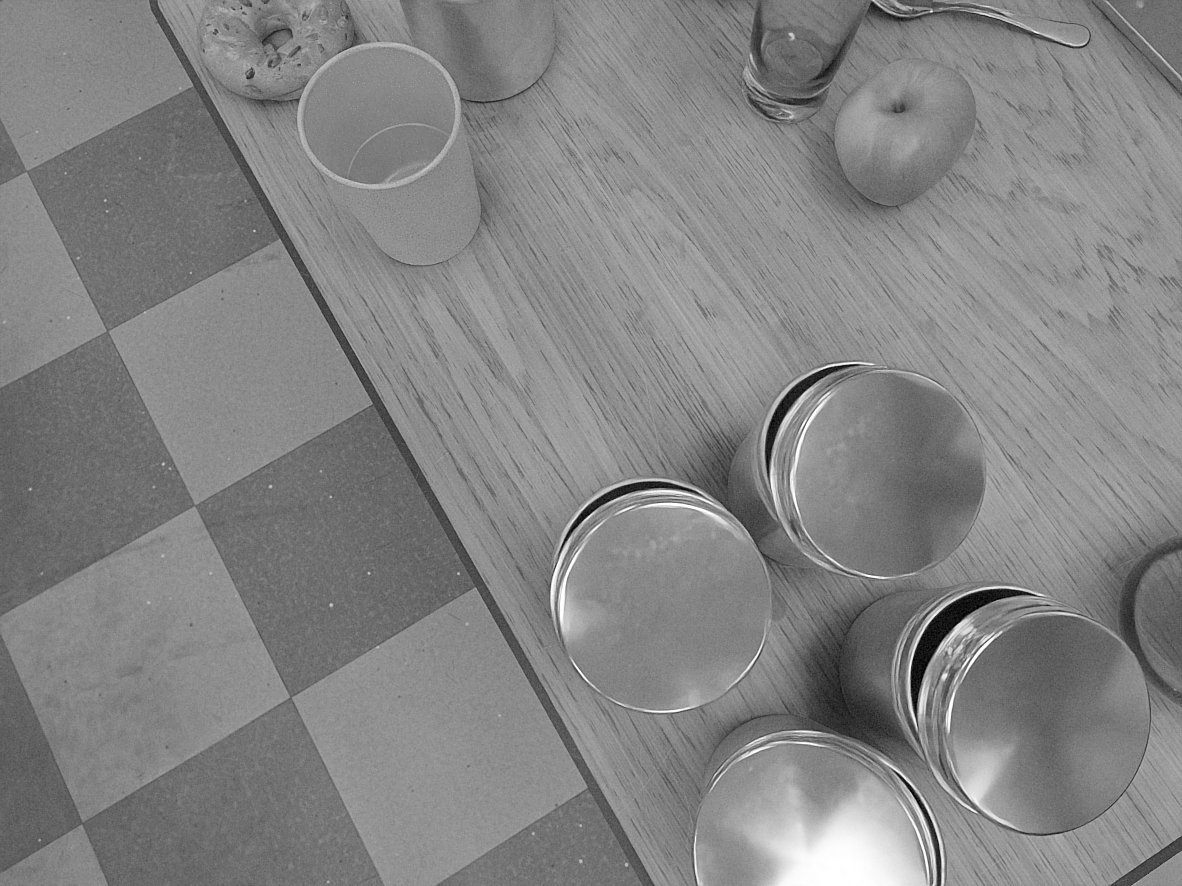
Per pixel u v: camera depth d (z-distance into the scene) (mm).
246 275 1290
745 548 331
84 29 1386
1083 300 472
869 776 310
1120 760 325
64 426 1243
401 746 1140
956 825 415
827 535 336
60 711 1157
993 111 498
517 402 465
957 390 462
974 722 314
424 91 429
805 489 334
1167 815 415
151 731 1150
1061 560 442
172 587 1191
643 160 495
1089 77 501
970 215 484
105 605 1187
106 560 1200
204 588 1190
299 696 1156
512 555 447
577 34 513
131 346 1268
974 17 511
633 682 332
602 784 422
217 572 1194
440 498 454
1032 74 502
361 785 1131
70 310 1282
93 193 1323
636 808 419
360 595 1184
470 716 1147
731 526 330
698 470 455
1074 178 488
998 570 441
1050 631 318
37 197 1323
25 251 1304
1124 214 482
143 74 1366
